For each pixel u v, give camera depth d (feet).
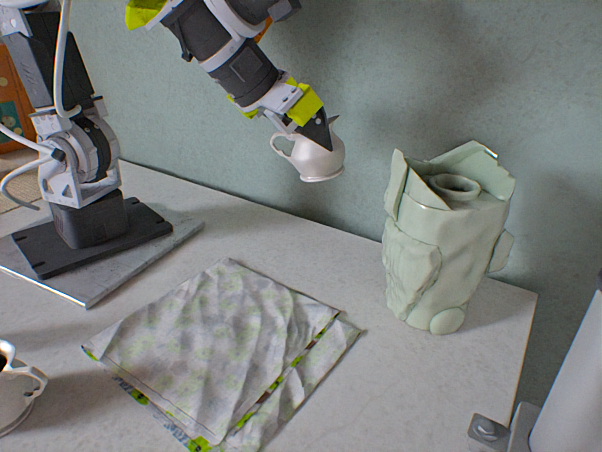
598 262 1.700
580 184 1.624
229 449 1.122
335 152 1.583
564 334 1.895
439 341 1.478
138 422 1.195
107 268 1.770
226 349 1.414
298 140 1.608
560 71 1.515
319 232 2.103
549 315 1.897
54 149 1.600
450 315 1.465
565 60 1.494
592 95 1.493
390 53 1.809
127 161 3.151
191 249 1.957
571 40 1.462
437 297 1.416
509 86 1.620
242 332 1.483
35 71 1.534
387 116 1.929
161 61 2.551
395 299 1.519
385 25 1.774
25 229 1.974
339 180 2.209
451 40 1.663
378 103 1.927
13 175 1.681
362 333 1.507
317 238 2.054
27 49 1.501
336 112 2.060
